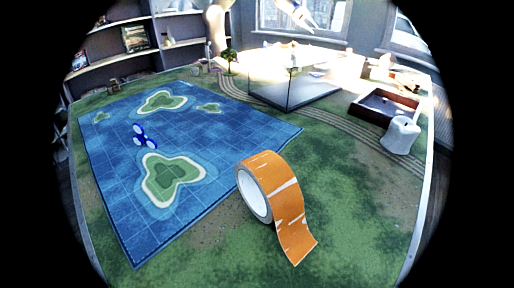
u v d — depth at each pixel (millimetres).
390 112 549
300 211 247
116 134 473
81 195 310
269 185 222
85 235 245
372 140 445
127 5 1652
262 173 228
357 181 340
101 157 395
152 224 271
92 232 253
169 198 311
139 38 1793
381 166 370
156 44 1886
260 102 621
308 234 257
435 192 1317
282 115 547
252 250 245
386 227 262
